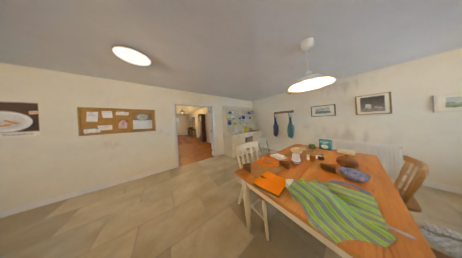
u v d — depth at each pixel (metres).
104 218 1.030
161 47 0.978
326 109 2.102
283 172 0.816
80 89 1.435
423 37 0.969
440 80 1.236
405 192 0.797
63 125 1.340
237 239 0.806
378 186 0.615
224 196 1.274
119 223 0.972
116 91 1.653
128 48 0.976
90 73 1.411
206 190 1.399
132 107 1.765
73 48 0.952
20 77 1.178
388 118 1.535
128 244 0.798
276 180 0.704
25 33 0.785
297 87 1.132
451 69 1.186
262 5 0.651
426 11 0.726
